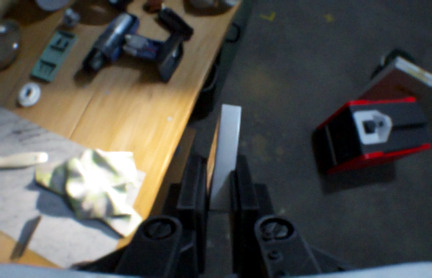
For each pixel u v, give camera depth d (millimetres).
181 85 561
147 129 522
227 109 104
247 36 1734
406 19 2054
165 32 603
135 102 537
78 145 493
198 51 594
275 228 69
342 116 1245
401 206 1467
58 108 513
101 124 514
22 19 579
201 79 571
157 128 525
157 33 600
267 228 67
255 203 74
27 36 563
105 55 526
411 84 1294
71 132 501
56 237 431
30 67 536
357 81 1727
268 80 1638
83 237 439
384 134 1112
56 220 441
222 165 96
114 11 610
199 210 74
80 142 497
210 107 1385
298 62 1712
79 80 540
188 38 588
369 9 2012
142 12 617
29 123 493
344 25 1894
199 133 1476
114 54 538
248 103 1570
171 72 554
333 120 1335
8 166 449
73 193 437
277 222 72
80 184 446
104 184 452
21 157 454
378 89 1453
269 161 1469
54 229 435
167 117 535
